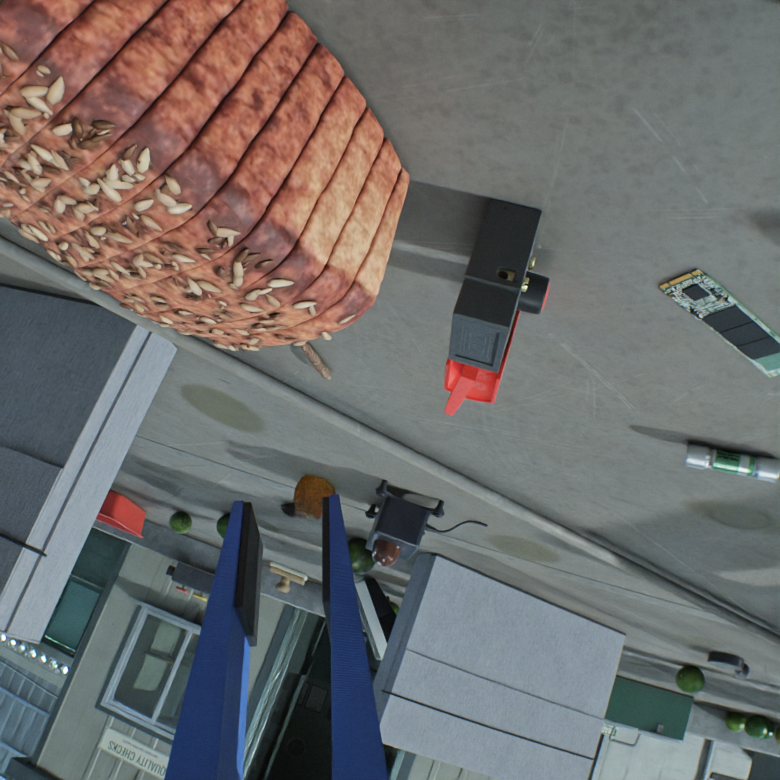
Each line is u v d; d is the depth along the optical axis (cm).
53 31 16.0
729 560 53.1
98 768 464.5
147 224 20.1
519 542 70.1
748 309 26.2
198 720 13.9
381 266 25.4
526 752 85.2
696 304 27.2
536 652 89.4
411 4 20.0
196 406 67.7
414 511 66.3
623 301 29.2
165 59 17.9
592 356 34.1
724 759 537.0
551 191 25.1
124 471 122.3
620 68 19.2
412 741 80.9
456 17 19.8
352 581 16.2
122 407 49.8
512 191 25.9
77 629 969.2
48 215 21.8
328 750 833.5
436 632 85.6
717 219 22.9
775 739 136.0
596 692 90.9
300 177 21.4
